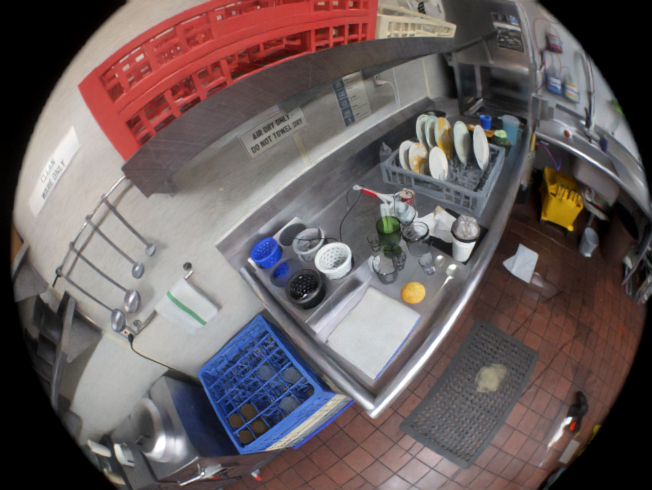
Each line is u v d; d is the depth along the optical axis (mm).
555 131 990
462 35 827
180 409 637
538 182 1752
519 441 620
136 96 136
